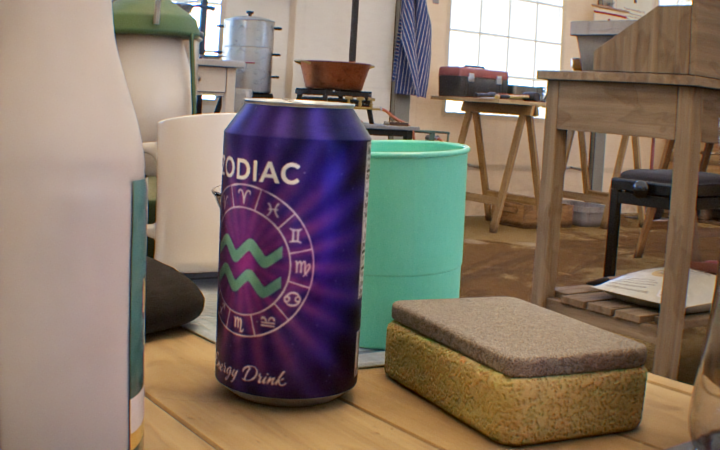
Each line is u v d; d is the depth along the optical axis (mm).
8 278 231
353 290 394
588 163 6979
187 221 621
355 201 386
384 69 5900
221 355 397
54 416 237
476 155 6382
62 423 238
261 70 4917
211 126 622
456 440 364
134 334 251
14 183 229
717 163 7176
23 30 238
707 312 2356
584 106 2411
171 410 379
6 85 234
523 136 6592
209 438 350
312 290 380
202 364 449
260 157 373
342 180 379
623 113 2304
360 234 393
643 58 2218
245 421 372
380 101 5914
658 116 2213
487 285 3901
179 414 375
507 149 6526
